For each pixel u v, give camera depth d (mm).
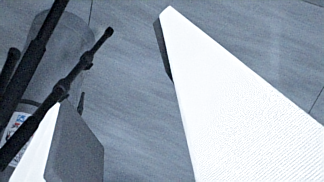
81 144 114
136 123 2209
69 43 1846
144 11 1850
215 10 1800
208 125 52
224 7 1787
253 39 1849
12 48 1398
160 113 2150
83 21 1915
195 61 72
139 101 2127
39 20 1895
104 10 1875
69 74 1645
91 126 2267
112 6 1859
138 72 2031
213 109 55
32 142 108
